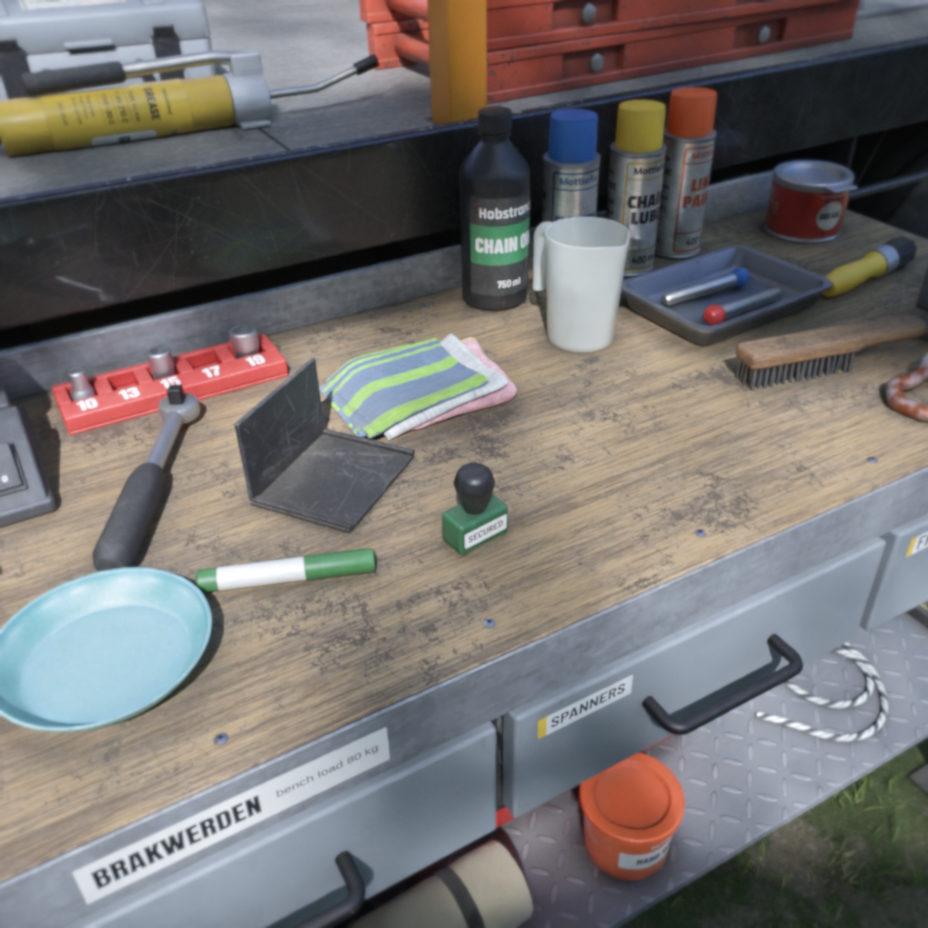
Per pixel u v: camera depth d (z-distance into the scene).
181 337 0.986
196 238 0.952
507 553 0.724
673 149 1.118
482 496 0.699
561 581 0.696
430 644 0.646
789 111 1.281
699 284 1.078
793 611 0.807
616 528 0.747
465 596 0.685
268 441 0.776
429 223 1.082
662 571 0.703
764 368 0.906
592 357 0.982
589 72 1.220
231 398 0.926
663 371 0.955
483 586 0.693
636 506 0.770
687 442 0.847
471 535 0.714
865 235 1.245
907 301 1.078
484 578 0.700
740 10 1.272
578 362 0.974
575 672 0.690
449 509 0.724
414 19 1.313
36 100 0.985
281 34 1.547
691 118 1.094
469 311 1.080
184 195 0.924
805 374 0.938
